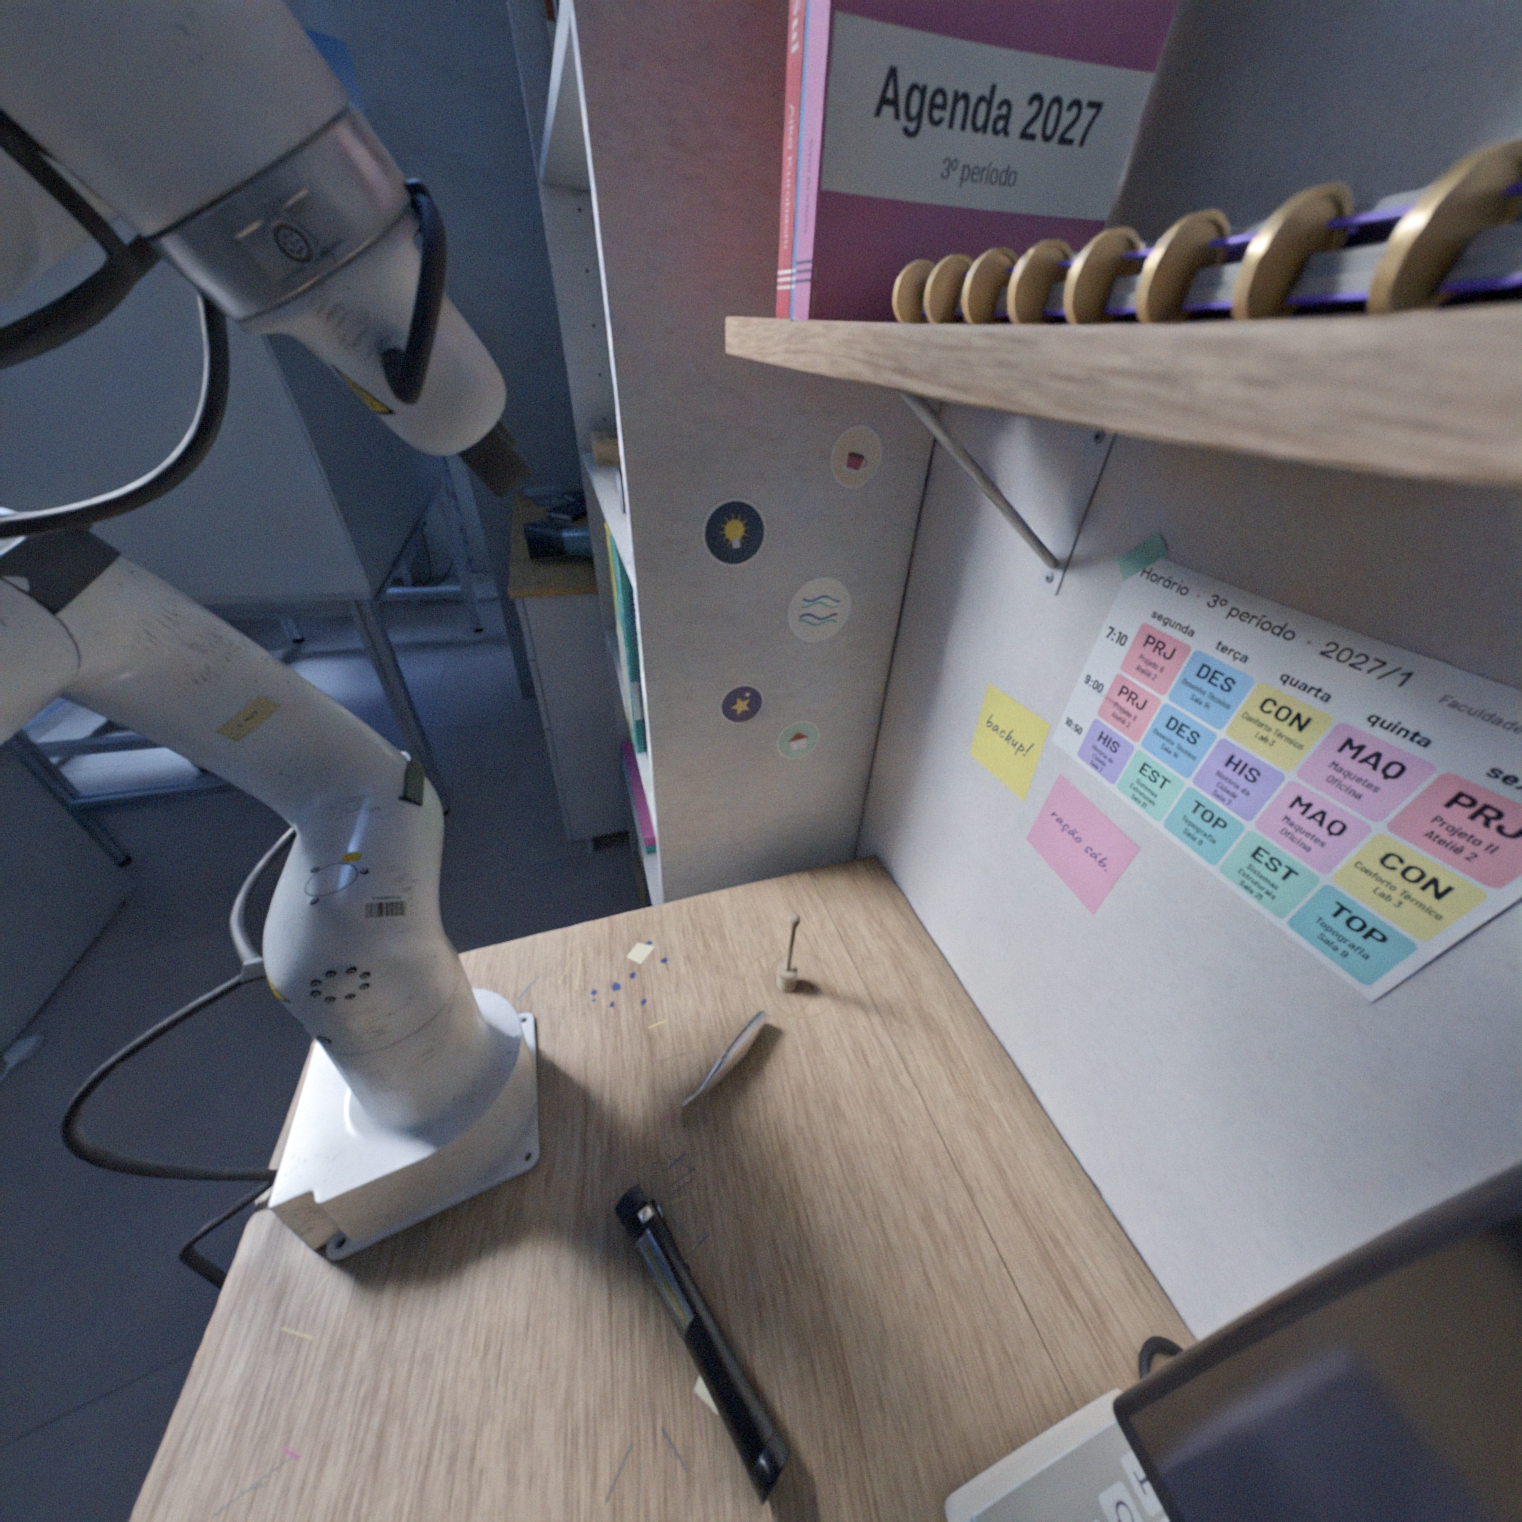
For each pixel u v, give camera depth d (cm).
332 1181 40.0
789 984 58.9
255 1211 45.0
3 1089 120.1
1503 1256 13.2
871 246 27.1
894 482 53.9
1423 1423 15.2
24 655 25.4
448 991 39.3
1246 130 29.8
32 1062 123.6
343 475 136.2
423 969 36.3
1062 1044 49.4
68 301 22.6
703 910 67.4
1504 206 11.3
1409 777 26.7
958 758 56.8
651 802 79.3
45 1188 108.2
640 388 43.3
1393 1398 15.6
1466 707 24.9
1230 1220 38.4
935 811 62.1
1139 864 39.6
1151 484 35.2
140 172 17.5
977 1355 40.6
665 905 67.7
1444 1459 15.0
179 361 112.2
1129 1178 45.3
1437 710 25.6
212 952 142.1
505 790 192.4
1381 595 26.7
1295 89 28.2
